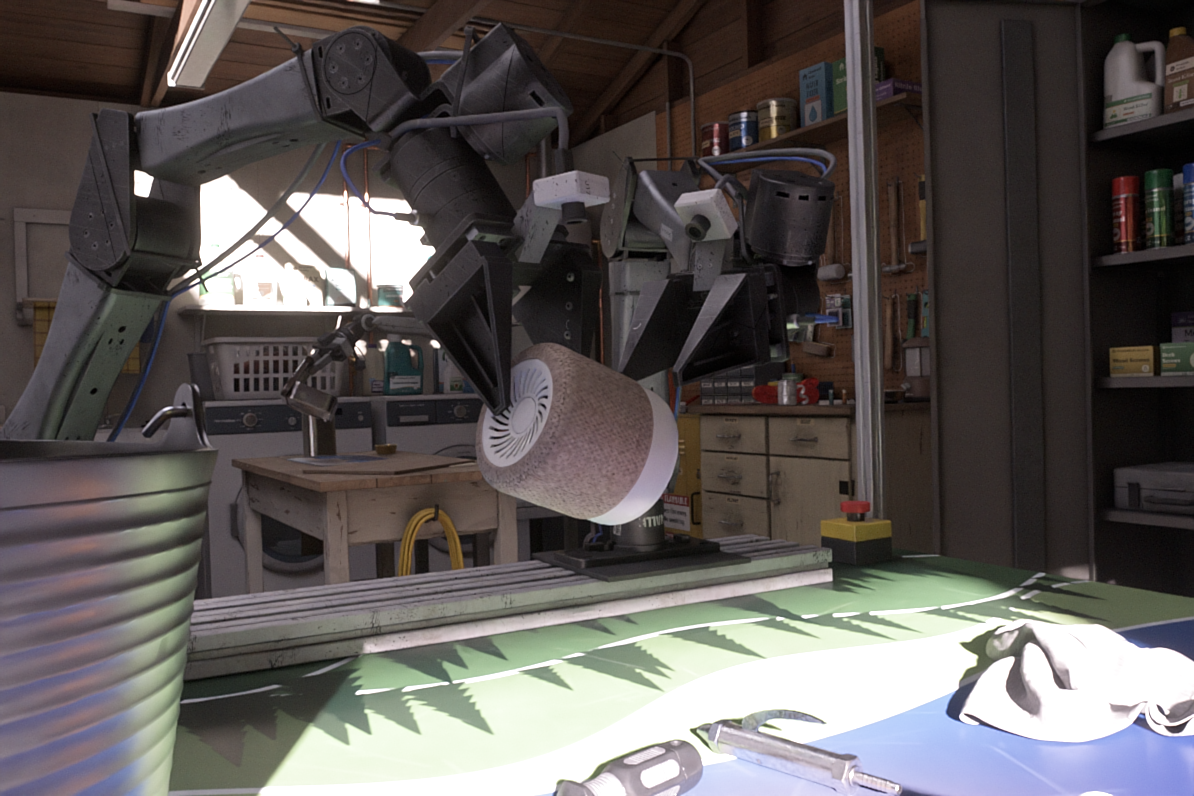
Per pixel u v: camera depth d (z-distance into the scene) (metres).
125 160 0.753
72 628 0.358
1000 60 2.447
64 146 4.394
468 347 0.631
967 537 2.447
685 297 0.767
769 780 0.612
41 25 4.051
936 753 0.647
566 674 0.854
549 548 4.409
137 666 0.396
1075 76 2.477
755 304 0.714
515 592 1.011
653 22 4.836
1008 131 2.438
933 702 0.749
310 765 0.658
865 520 1.354
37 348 4.006
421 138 0.672
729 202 4.436
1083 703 0.681
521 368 0.625
